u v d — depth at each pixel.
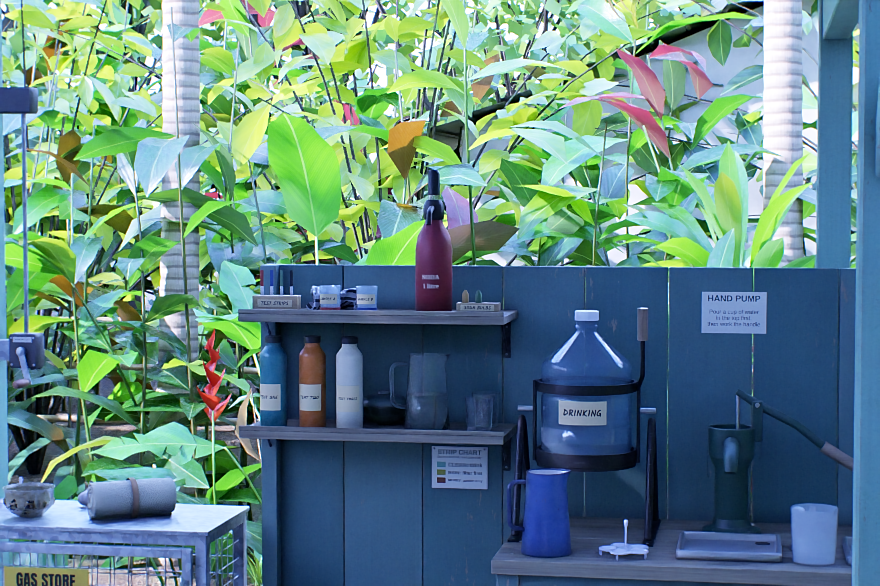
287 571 4.917
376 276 4.825
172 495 4.784
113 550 4.625
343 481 4.875
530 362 4.762
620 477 4.735
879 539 2.679
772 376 4.647
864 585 2.687
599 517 4.743
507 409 4.780
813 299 4.618
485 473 4.797
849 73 4.633
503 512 4.798
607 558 4.206
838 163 4.651
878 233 2.655
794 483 4.652
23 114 5.073
